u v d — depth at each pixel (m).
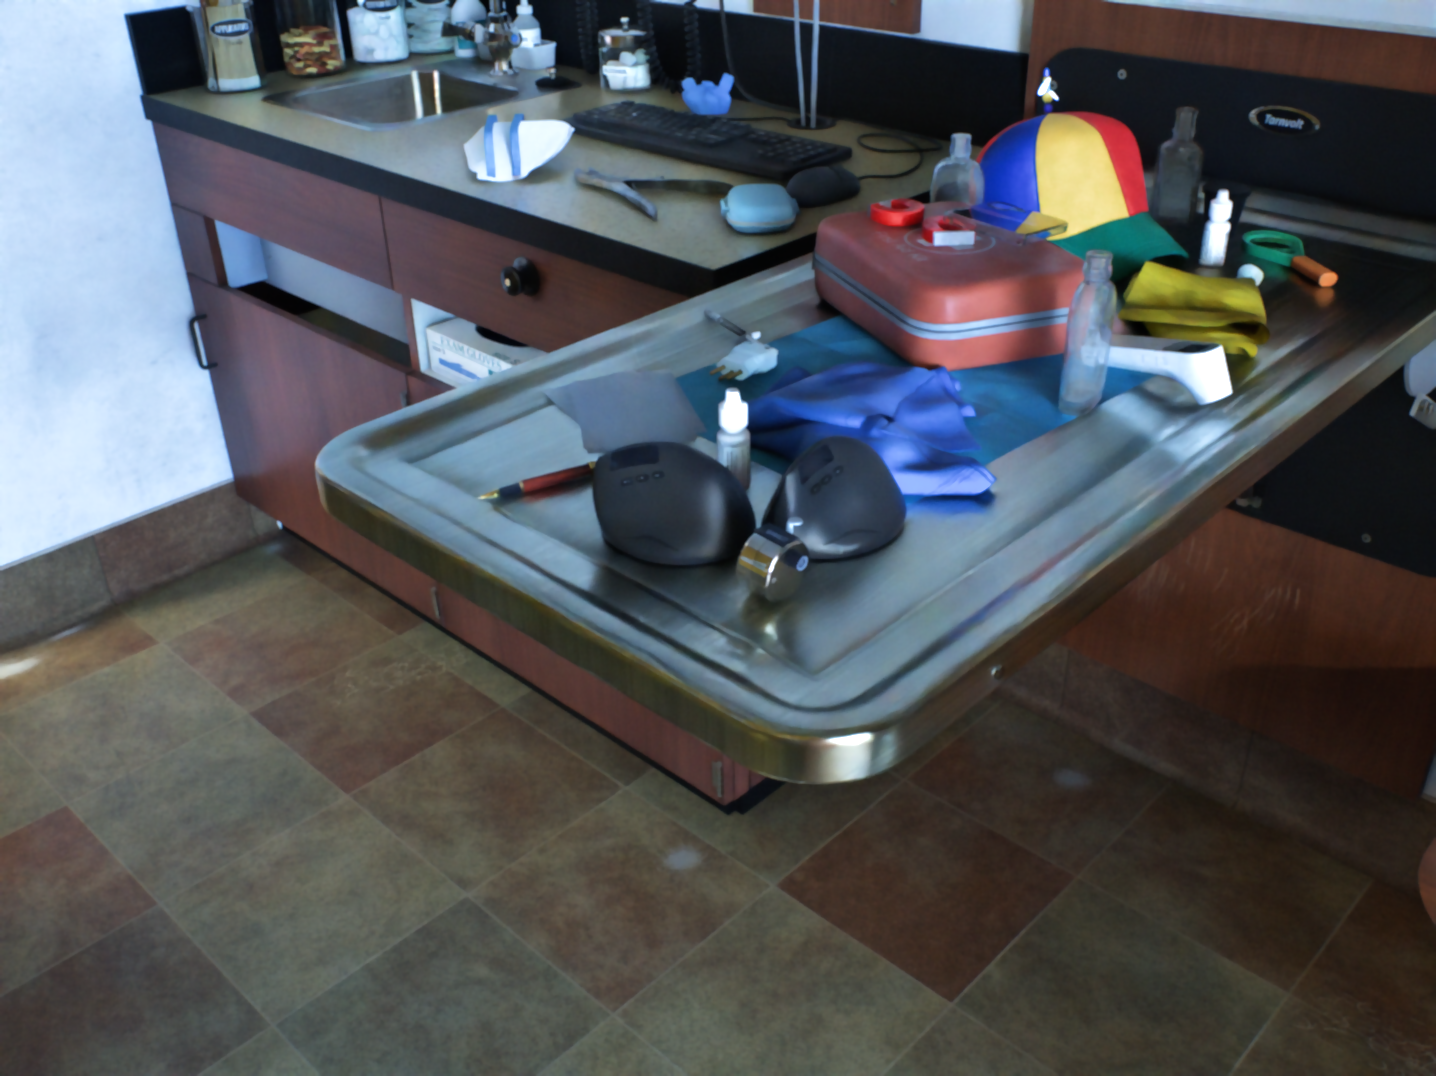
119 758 2.155
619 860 1.935
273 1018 1.705
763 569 0.856
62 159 2.226
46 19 2.137
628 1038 1.668
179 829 2.009
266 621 2.488
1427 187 1.481
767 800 2.039
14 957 1.800
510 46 2.270
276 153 2.028
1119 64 1.674
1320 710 1.832
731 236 1.559
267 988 1.746
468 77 2.344
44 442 2.366
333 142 1.974
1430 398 1.565
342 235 1.998
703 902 1.862
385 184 1.850
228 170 2.172
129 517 2.528
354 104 2.334
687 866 1.921
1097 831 1.967
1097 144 1.401
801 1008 1.702
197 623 2.487
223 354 2.460
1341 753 1.834
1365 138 1.506
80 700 2.290
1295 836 1.949
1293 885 1.868
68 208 2.260
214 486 2.635
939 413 1.100
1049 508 0.982
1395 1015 1.675
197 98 2.247
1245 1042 1.645
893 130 1.957
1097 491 1.002
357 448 1.071
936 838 1.961
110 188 2.299
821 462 0.914
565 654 0.867
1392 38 1.454
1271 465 1.070
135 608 2.535
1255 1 1.567
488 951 1.793
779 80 2.085
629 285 1.576
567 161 1.857
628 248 1.543
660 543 0.921
